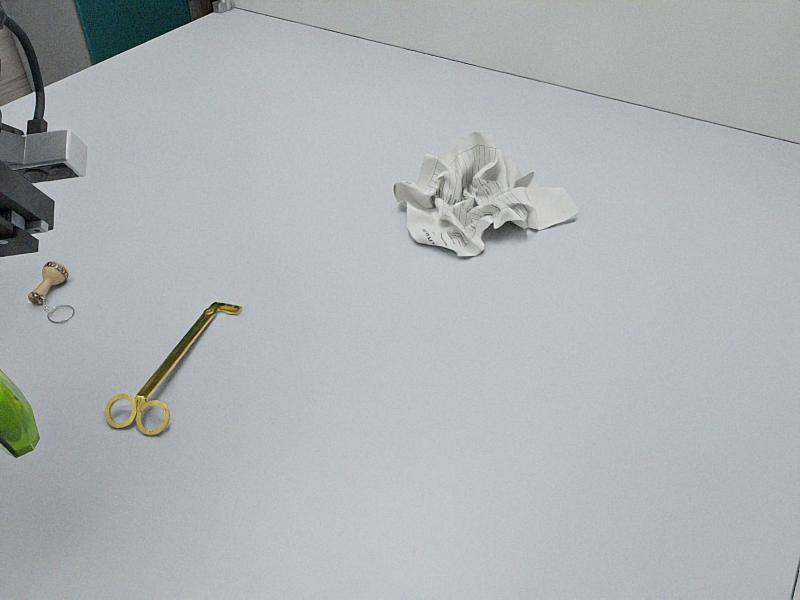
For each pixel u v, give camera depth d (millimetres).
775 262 769
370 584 502
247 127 1003
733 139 969
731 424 605
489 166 849
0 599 495
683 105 1012
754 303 720
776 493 555
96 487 563
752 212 839
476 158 859
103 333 693
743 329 692
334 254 784
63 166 486
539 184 888
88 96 1079
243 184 892
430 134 985
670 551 519
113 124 1012
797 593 484
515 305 720
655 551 519
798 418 610
